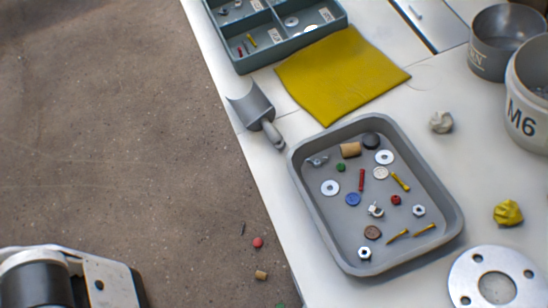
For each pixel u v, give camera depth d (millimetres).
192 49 2291
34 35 2562
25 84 2357
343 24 1067
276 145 928
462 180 844
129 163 1976
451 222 782
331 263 802
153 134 2040
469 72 971
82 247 1795
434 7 1089
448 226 786
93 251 1778
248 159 948
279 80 1049
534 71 880
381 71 1006
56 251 1300
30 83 2355
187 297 1618
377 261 786
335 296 771
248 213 1752
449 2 1089
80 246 1799
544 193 806
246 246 1681
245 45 1109
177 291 1635
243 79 1069
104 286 1418
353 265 785
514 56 804
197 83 2162
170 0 2527
